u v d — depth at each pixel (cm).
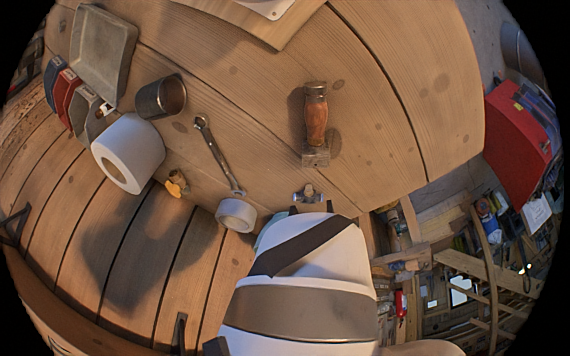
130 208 32.0
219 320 33.6
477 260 98.2
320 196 33.0
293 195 36.0
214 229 48.3
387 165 25.7
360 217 94.1
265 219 46.7
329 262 6.6
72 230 15.9
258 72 17.8
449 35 6.7
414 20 8.0
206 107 22.2
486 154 64.6
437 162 22.4
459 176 114.5
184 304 30.3
